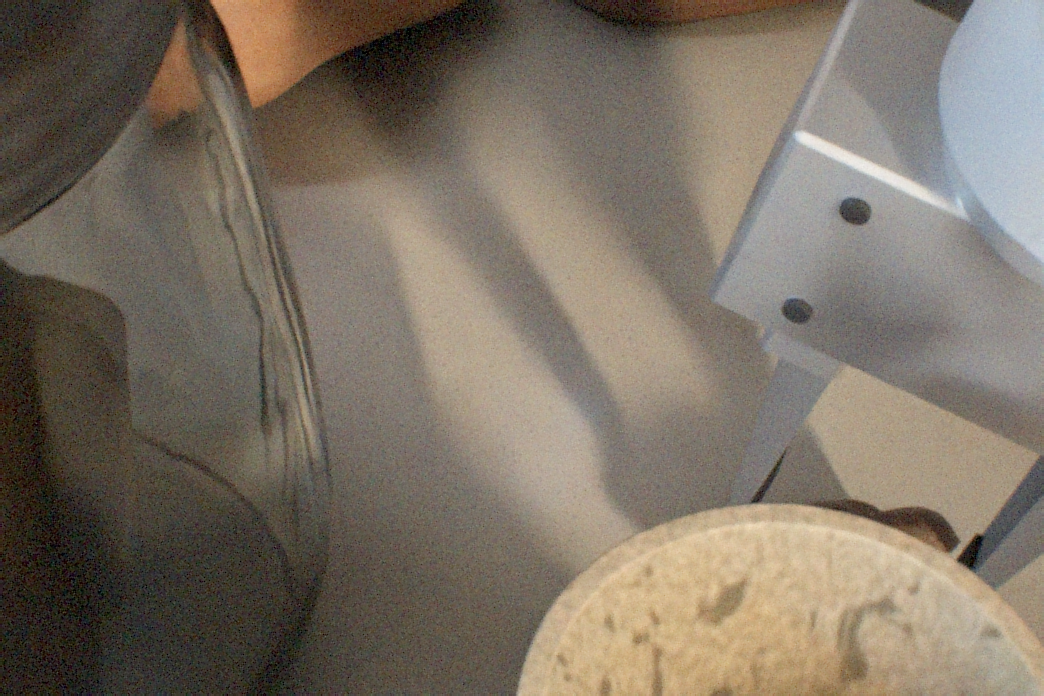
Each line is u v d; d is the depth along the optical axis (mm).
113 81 436
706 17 775
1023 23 467
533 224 727
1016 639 503
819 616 519
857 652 519
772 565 515
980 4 488
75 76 424
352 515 662
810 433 691
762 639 521
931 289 523
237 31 694
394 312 704
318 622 642
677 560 509
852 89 514
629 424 688
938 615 511
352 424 680
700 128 755
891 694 519
